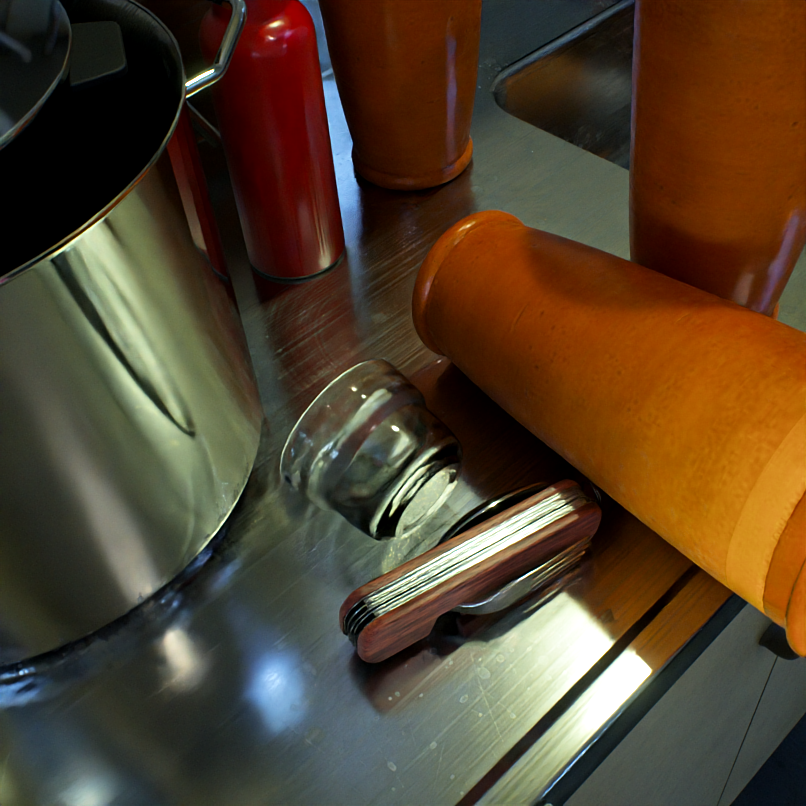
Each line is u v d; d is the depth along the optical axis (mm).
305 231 710
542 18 982
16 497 445
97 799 487
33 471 441
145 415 475
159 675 530
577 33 970
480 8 730
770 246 584
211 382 521
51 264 393
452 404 647
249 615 551
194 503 537
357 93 744
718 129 525
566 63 979
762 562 452
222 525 593
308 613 550
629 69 1058
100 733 510
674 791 865
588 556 563
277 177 674
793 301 692
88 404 442
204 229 497
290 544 581
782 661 924
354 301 720
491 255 586
